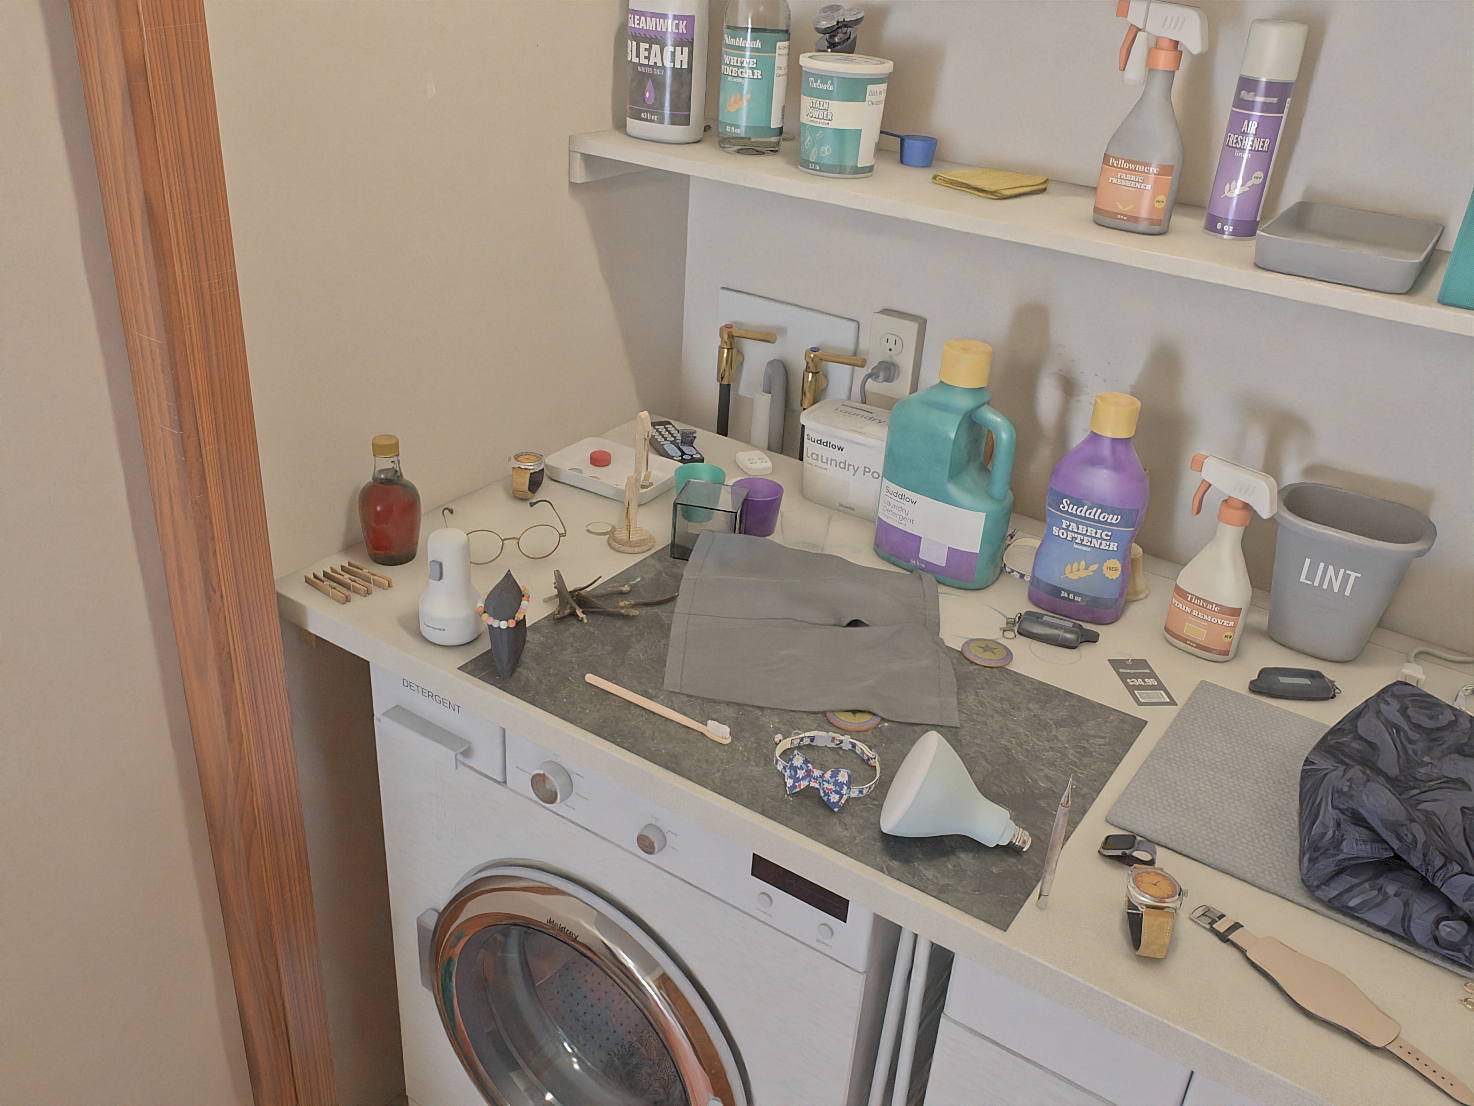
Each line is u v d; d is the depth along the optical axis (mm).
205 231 1154
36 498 1183
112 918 1411
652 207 1835
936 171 1582
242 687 1361
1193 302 1548
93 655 1286
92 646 1282
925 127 1658
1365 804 1053
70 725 1289
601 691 1295
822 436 1679
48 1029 1385
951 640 1434
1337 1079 921
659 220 1859
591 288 1775
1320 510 1472
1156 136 1302
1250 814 1178
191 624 1326
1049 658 1413
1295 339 1498
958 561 1521
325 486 1477
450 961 1564
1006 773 1218
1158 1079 1067
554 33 1560
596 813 1360
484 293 1599
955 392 1462
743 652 1373
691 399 2041
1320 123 1402
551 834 1426
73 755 1303
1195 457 1381
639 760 1200
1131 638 1464
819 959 1253
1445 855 1026
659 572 1526
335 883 1711
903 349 1755
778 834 1121
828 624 1435
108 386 1209
